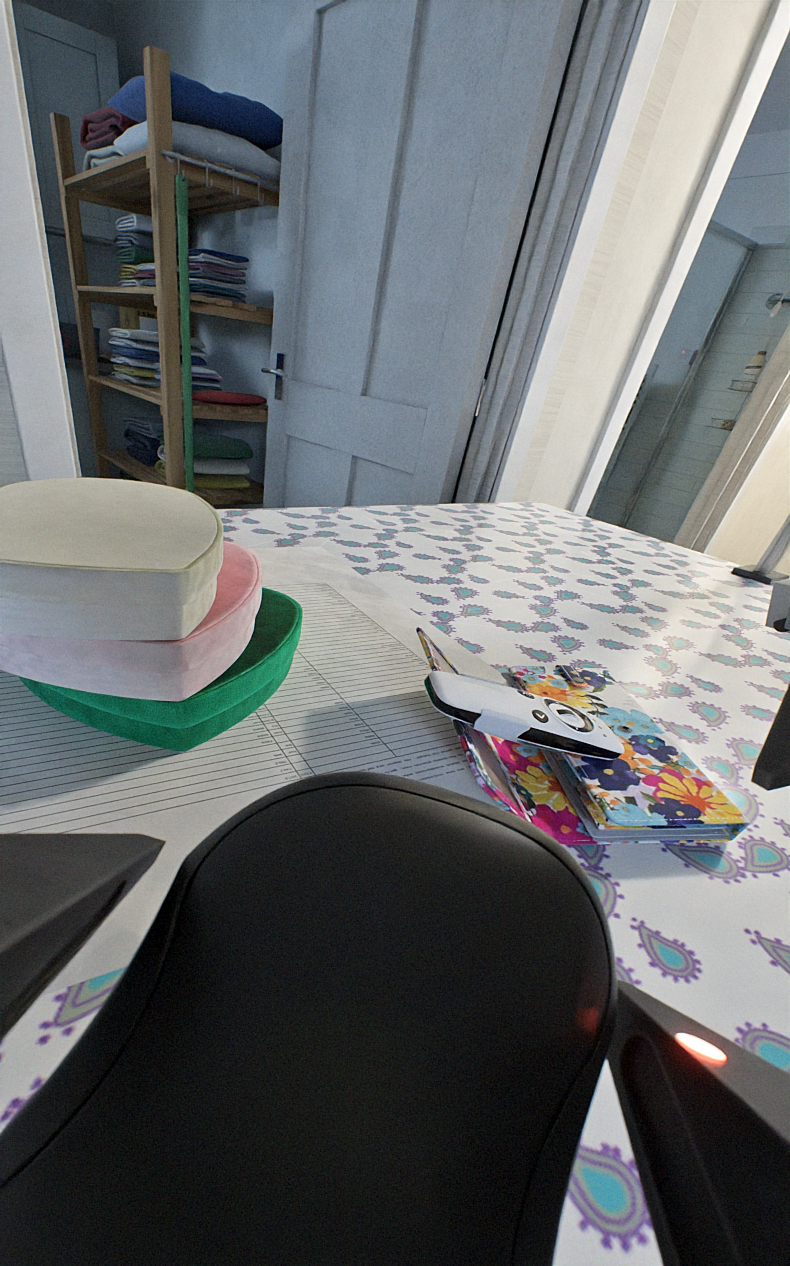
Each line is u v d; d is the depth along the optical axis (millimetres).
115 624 285
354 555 746
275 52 1652
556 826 334
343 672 468
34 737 348
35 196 659
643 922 284
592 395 1313
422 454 1388
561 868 87
